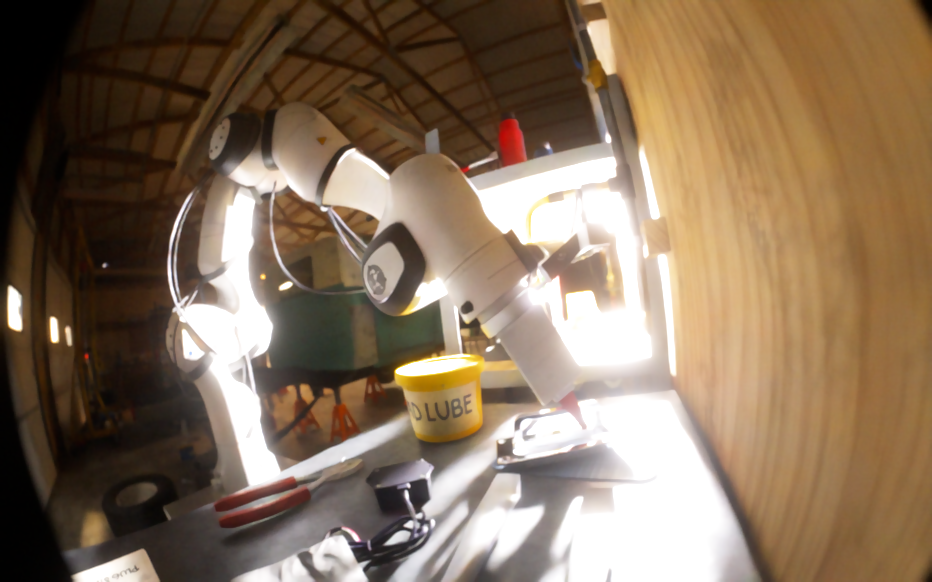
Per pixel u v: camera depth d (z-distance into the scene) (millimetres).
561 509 223
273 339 3001
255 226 4024
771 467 123
